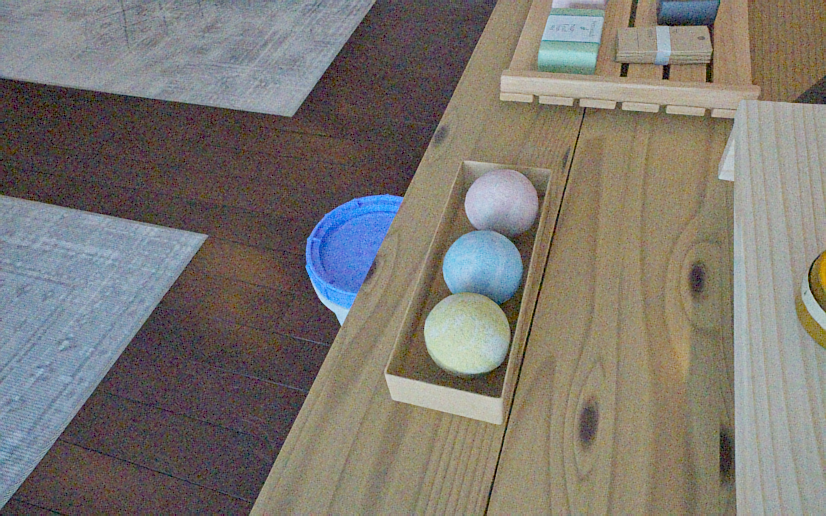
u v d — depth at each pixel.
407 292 0.464
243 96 2.186
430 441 0.383
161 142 2.060
